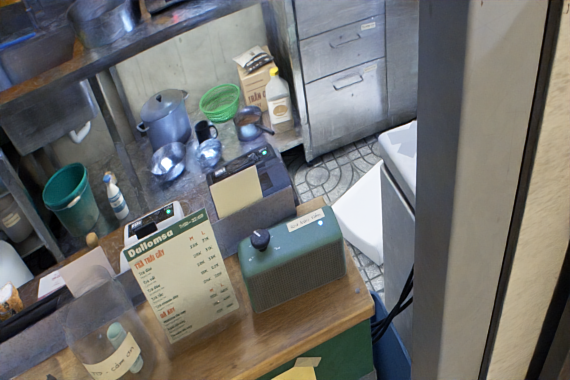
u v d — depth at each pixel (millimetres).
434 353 450
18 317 571
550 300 483
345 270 618
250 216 650
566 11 242
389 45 2138
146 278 497
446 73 261
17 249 1995
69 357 579
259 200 643
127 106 2180
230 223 639
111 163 2271
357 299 612
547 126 302
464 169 291
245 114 2309
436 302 402
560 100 291
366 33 2038
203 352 579
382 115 2398
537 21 238
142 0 1743
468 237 339
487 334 471
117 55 1526
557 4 241
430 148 315
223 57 2375
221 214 627
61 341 590
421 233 383
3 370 563
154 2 1595
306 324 595
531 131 304
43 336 571
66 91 1570
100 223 2041
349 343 662
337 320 597
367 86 2236
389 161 1115
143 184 2159
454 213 317
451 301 384
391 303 1507
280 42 2252
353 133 2447
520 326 485
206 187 968
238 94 2338
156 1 1596
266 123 2339
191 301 556
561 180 352
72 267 542
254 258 557
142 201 2007
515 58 249
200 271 535
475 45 231
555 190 357
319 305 609
